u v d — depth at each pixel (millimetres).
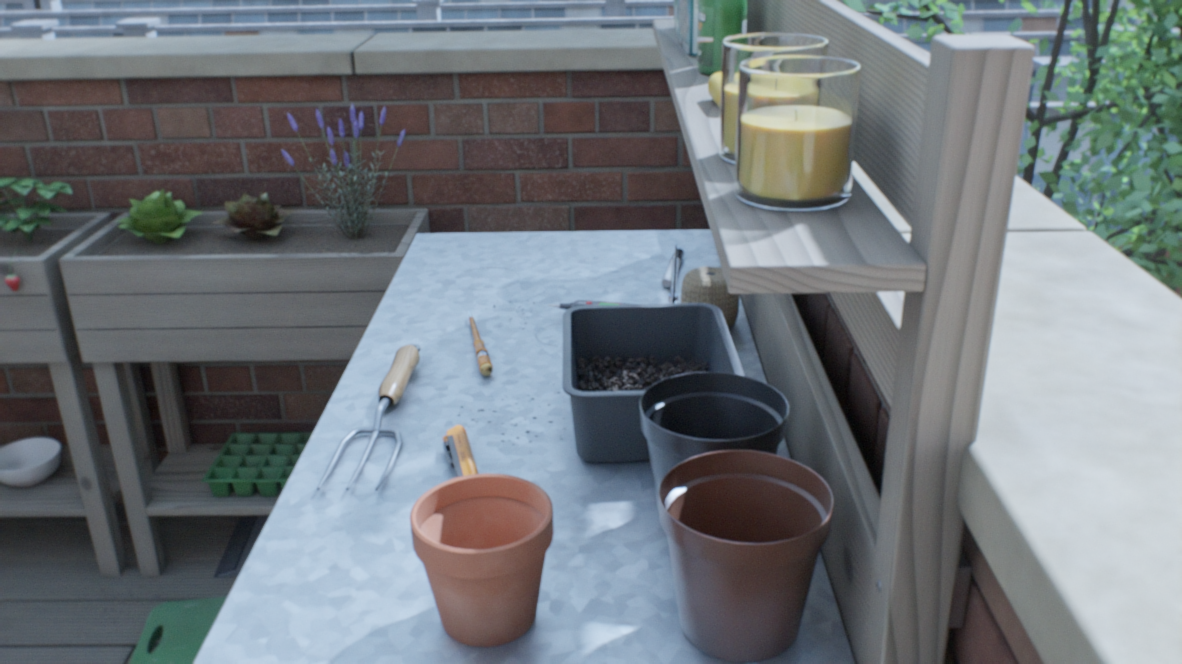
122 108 2244
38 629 2202
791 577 759
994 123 575
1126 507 586
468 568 766
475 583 778
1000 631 667
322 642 826
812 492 820
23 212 2155
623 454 1058
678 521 835
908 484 668
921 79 637
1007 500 595
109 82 2217
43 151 2279
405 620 848
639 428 1044
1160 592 517
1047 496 597
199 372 2489
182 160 2284
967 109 572
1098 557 544
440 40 2267
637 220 2322
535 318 1415
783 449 1085
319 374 2486
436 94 2217
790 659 798
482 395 1210
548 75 2198
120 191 2313
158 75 2189
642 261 1613
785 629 789
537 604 836
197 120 2247
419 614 855
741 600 762
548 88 2209
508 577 781
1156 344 781
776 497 846
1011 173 586
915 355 635
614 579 892
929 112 602
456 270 1592
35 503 2318
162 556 2372
